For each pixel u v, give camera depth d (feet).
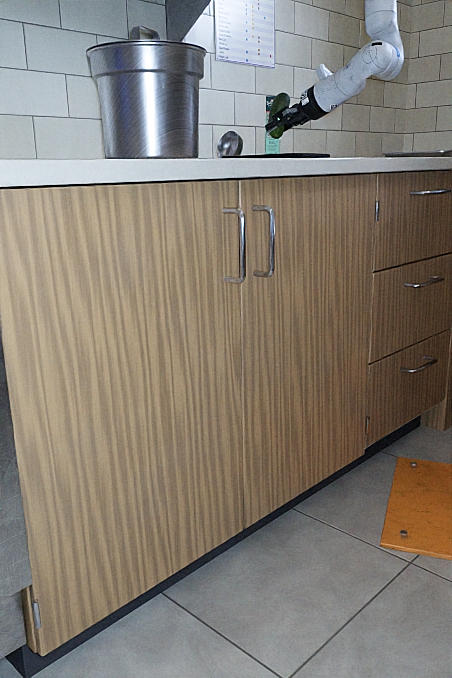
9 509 2.933
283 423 4.559
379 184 4.942
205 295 3.732
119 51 3.724
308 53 7.029
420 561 4.585
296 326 4.464
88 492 3.346
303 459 4.842
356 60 4.499
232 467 4.213
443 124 8.446
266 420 4.401
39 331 2.958
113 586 3.603
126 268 3.267
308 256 4.421
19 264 2.824
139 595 3.776
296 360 4.539
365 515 5.202
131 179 3.109
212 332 3.834
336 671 3.609
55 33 4.806
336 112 7.606
